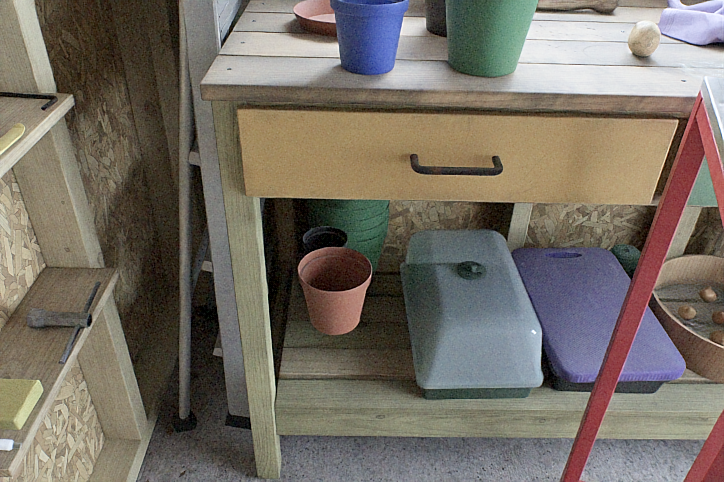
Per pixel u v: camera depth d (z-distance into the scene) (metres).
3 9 0.763
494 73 0.778
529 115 0.779
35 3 0.949
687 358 1.226
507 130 0.787
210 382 1.449
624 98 0.748
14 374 0.802
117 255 1.300
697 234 1.639
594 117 0.781
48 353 0.835
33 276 0.958
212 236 1.013
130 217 1.372
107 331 1.079
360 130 0.785
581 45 0.908
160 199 1.504
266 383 1.077
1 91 0.824
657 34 0.840
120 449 1.234
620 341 0.893
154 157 1.438
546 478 1.263
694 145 0.711
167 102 1.330
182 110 0.907
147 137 1.408
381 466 1.275
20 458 0.711
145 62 1.307
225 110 0.782
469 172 0.775
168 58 1.275
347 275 1.128
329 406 1.127
